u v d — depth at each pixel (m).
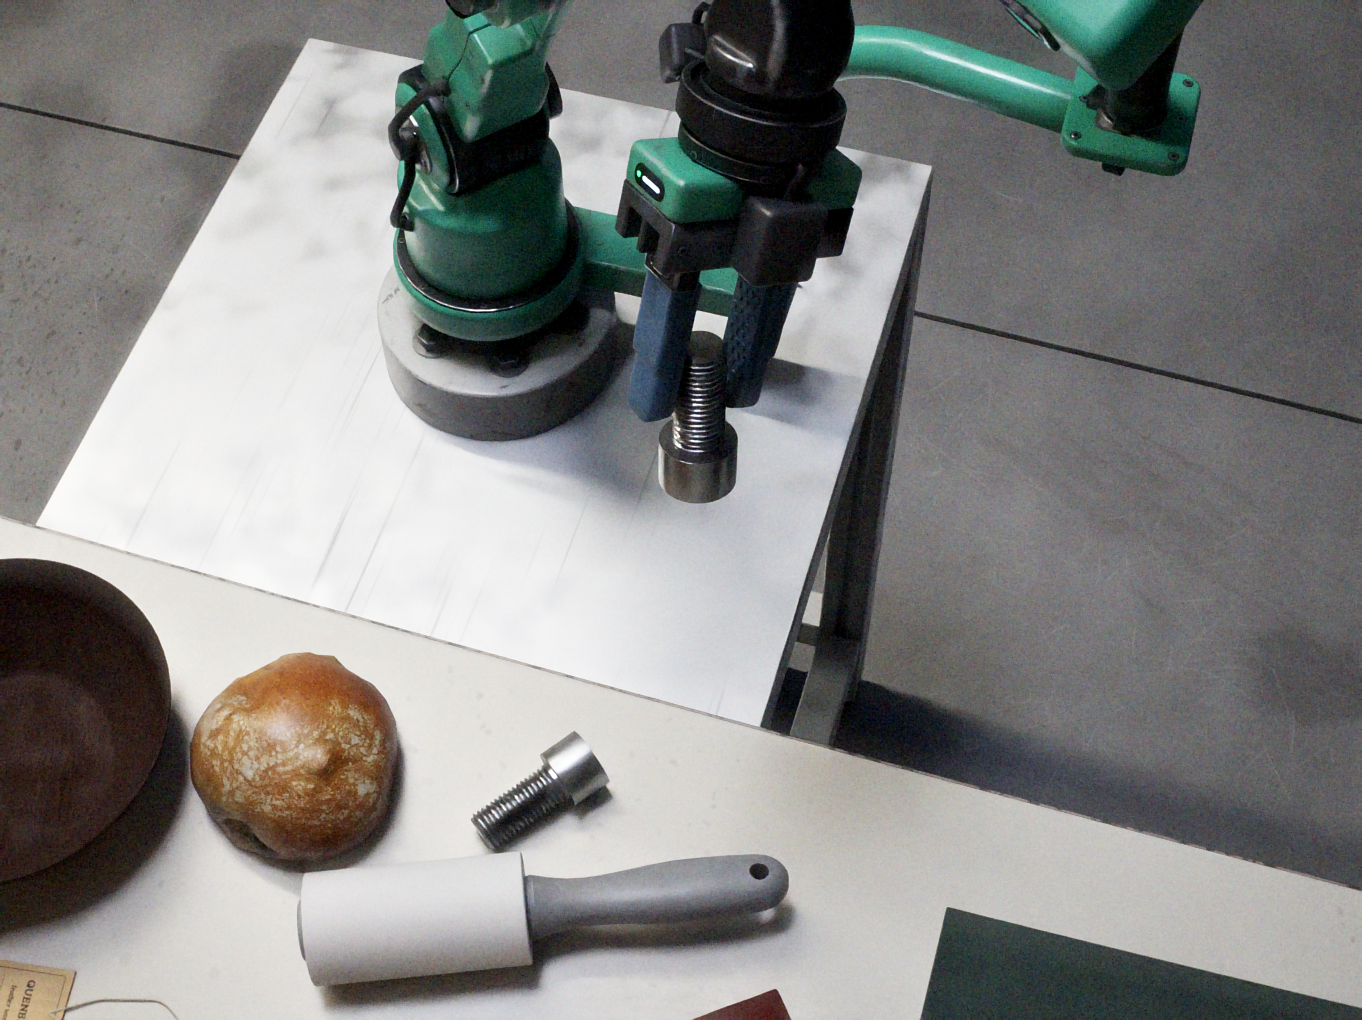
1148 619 1.951
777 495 1.189
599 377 1.219
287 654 0.982
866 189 1.321
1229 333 2.145
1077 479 2.043
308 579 1.161
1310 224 2.230
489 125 1.021
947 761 1.870
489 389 1.178
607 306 1.211
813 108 0.677
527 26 0.959
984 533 2.009
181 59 2.398
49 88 2.376
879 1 2.435
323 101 1.373
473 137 1.029
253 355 1.252
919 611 1.960
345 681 0.961
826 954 0.933
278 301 1.276
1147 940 0.934
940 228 2.231
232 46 2.408
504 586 1.157
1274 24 2.409
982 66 0.958
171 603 1.043
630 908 0.911
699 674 1.123
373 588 1.157
